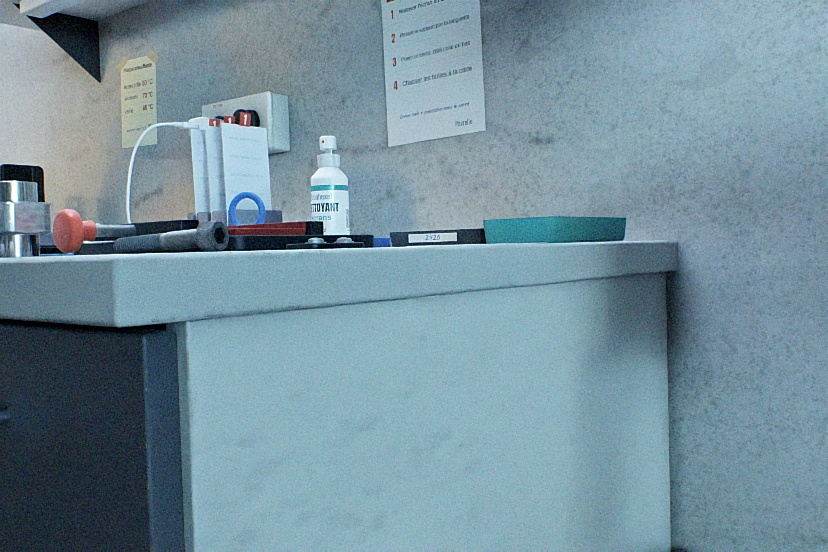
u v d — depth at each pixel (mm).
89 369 378
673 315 795
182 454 368
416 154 991
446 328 510
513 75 899
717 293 766
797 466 728
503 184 913
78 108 1494
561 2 857
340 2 1061
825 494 714
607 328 687
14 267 378
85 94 1477
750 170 743
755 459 751
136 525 358
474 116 931
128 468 360
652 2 795
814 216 710
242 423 385
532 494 591
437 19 958
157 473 353
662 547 778
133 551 360
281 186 1150
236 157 952
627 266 695
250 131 970
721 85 756
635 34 807
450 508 513
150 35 1338
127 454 360
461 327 523
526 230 674
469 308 530
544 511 604
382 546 463
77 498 390
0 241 535
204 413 368
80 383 383
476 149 934
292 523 409
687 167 779
